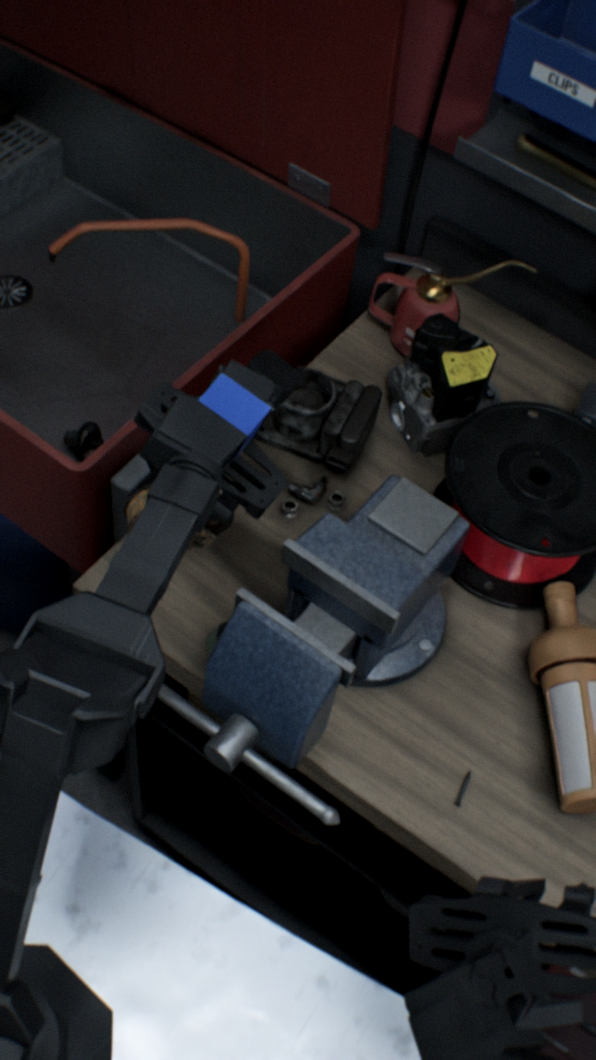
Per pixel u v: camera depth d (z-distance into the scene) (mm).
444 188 1471
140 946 1007
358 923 1798
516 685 1177
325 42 1329
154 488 876
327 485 1302
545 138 1268
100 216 1809
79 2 1557
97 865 1047
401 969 1760
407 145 1461
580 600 1246
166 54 1527
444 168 1449
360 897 1824
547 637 1131
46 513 1375
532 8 1064
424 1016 621
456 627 1210
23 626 2137
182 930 1020
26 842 752
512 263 1313
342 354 1423
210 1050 959
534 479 1229
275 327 1469
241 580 1218
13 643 2145
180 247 1783
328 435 1276
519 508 1174
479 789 1105
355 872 1848
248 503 1055
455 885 1476
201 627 1180
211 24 1427
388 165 1504
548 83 1061
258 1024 977
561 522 1169
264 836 1869
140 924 1019
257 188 1595
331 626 1078
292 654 981
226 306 1716
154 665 788
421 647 1168
